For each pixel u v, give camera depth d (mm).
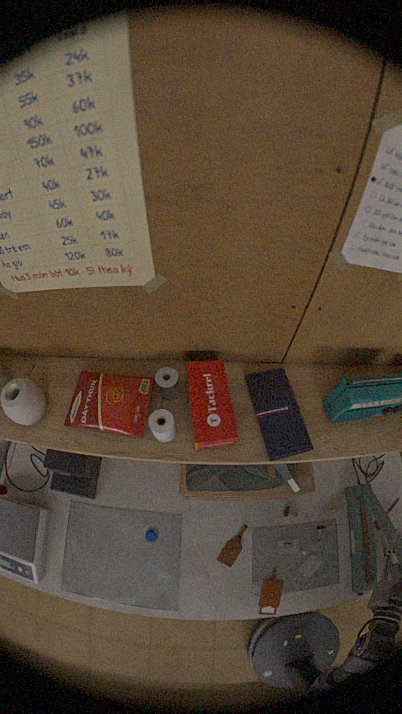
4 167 212
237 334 484
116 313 444
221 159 232
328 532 754
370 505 682
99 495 840
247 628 1032
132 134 206
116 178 248
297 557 712
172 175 249
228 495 645
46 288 389
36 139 193
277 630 861
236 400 508
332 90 151
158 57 138
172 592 652
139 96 172
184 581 676
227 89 167
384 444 442
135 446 453
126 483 872
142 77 155
